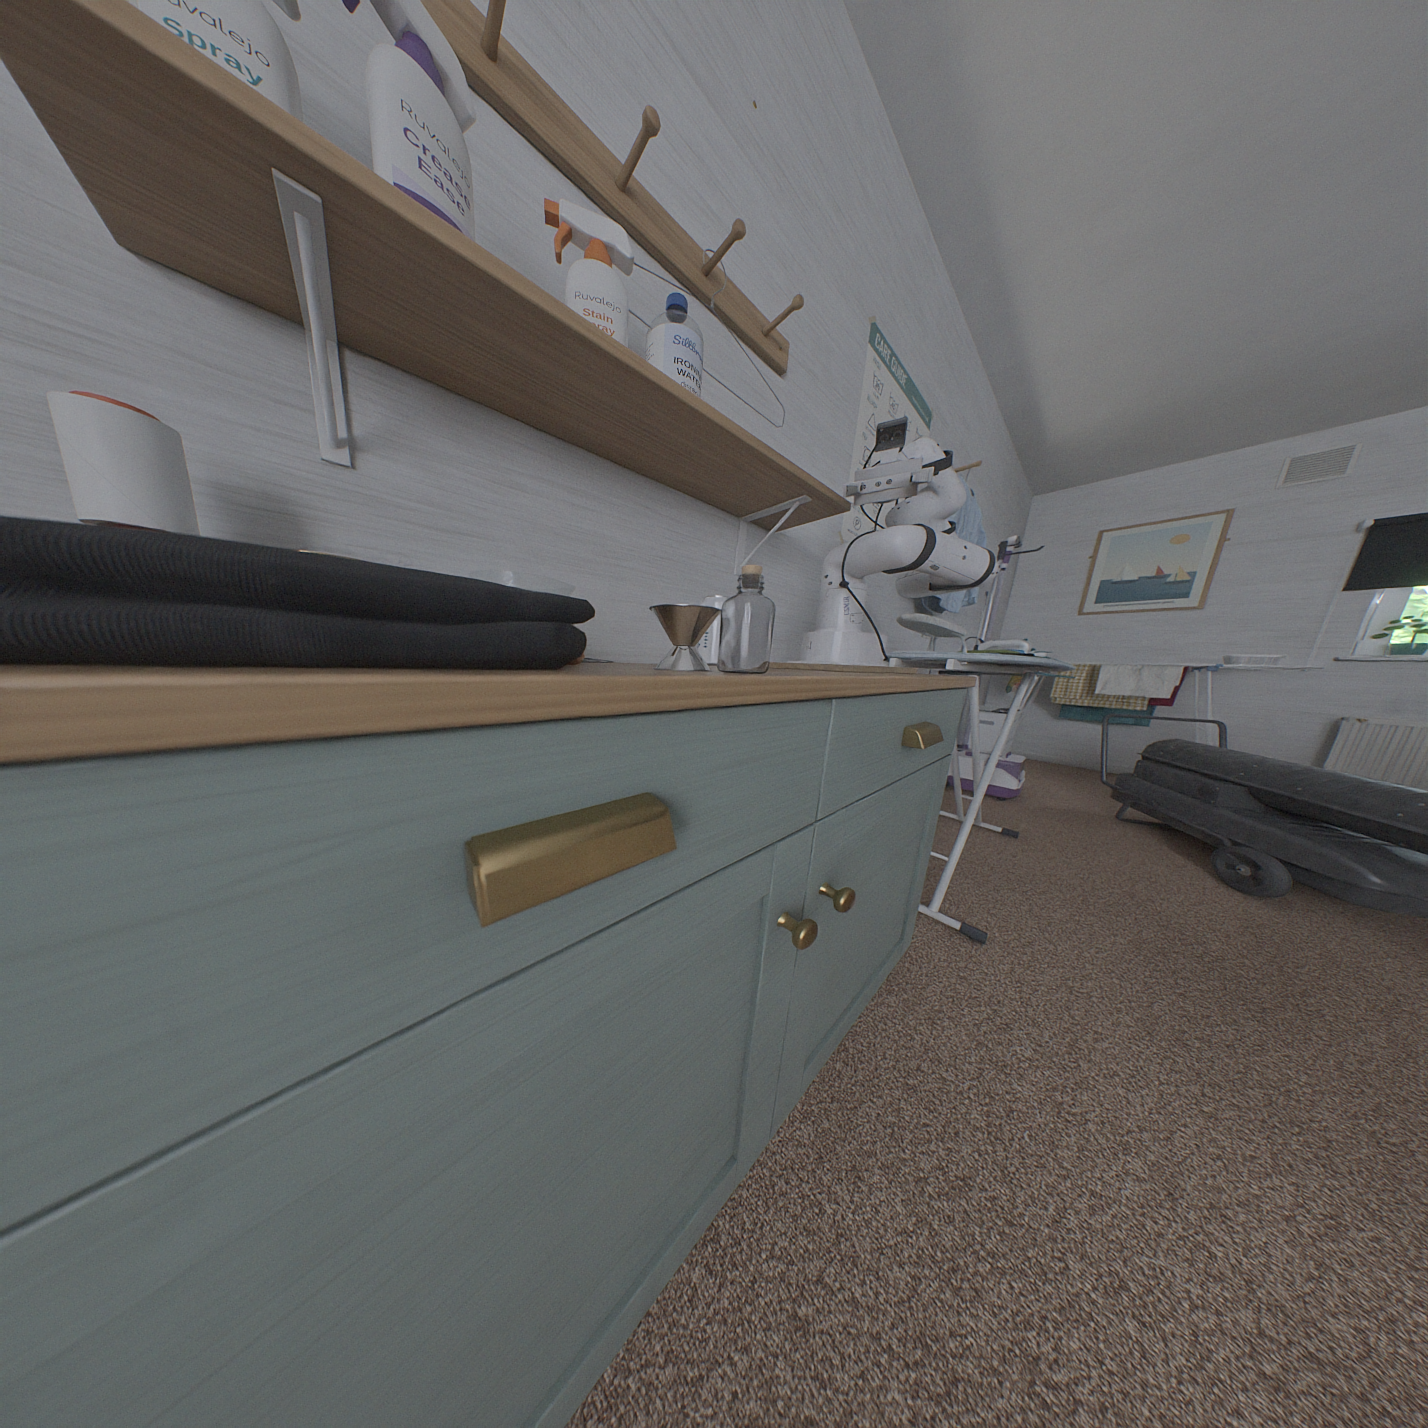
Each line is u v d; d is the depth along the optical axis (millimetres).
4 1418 98
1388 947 877
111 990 92
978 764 1173
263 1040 113
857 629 638
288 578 115
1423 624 1644
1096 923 922
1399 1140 503
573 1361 263
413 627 143
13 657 90
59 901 85
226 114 207
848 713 340
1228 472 1971
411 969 137
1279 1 662
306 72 320
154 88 199
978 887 1056
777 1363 325
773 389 753
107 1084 95
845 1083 546
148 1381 116
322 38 322
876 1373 323
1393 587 1667
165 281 295
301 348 347
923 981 730
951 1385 318
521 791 151
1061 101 788
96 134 218
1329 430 1759
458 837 139
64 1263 96
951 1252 391
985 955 803
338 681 102
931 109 806
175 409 309
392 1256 160
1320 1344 345
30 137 253
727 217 610
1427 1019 690
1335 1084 571
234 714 90
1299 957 834
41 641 88
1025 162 884
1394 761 1663
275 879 108
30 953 84
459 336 347
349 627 126
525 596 166
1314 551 1812
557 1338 247
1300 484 1821
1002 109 802
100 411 240
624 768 184
